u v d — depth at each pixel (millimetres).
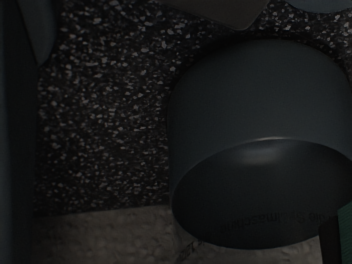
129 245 475
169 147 378
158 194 456
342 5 336
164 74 385
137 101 397
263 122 349
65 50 367
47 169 429
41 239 476
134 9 353
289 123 350
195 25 364
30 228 299
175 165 366
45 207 454
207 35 369
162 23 361
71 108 396
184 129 365
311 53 371
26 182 298
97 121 405
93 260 471
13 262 274
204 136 355
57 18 352
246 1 248
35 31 318
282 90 356
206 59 369
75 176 436
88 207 459
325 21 371
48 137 410
